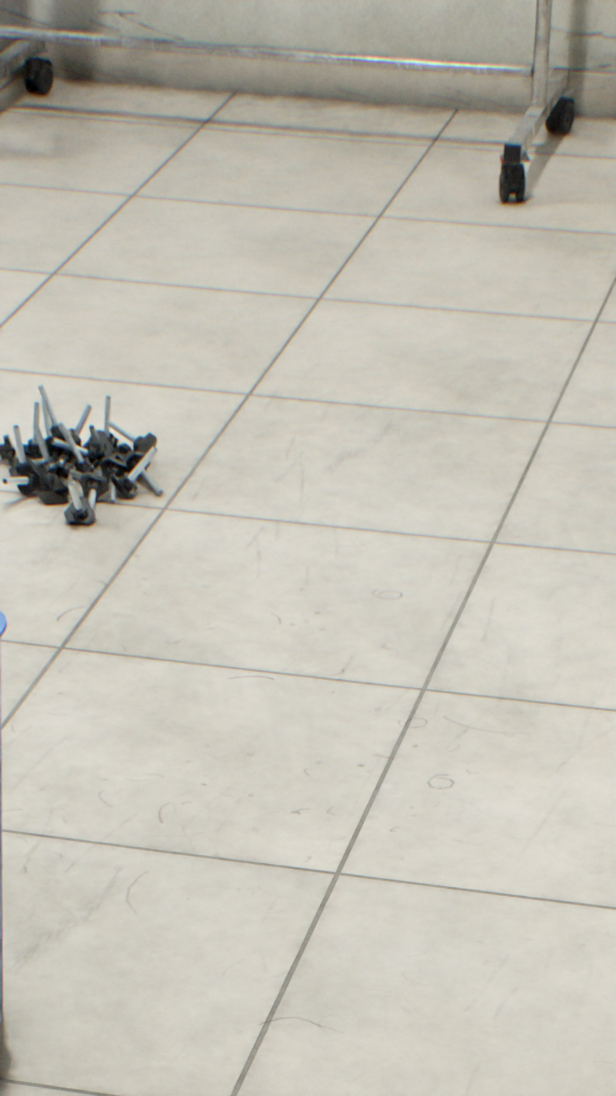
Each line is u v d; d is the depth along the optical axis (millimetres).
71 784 2592
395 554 3070
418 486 3243
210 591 2979
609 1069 2182
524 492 3229
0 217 4123
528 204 4208
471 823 2533
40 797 2569
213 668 2813
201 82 4745
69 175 4313
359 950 2336
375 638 2879
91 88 4751
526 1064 2187
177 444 3351
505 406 3472
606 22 4542
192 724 2703
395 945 2344
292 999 2268
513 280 3899
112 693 2761
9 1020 2236
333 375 3565
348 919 2381
